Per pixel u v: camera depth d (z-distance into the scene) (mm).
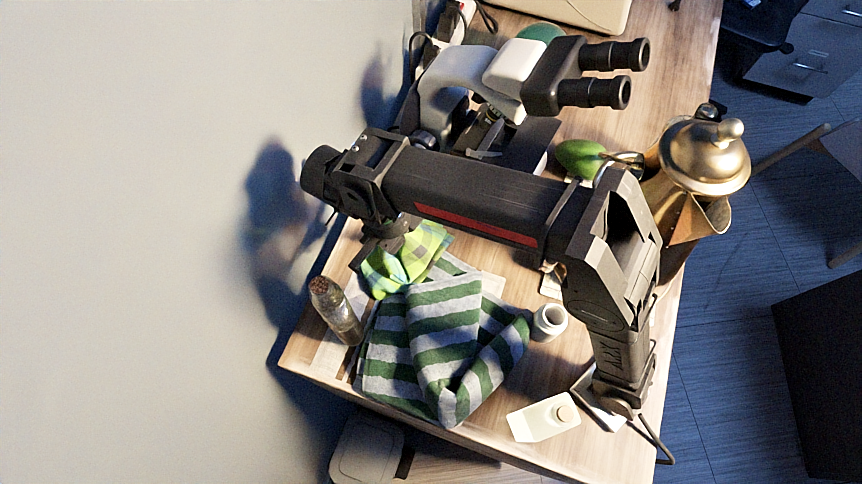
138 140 357
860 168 1681
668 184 527
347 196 464
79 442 400
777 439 1651
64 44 281
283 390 863
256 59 466
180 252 449
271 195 584
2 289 292
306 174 520
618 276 344
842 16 1821
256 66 470
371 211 488
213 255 504
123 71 326
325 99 644
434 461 1606
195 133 416
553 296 757
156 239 411
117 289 386
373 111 848
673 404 1693
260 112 503
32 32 262
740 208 2023
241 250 557
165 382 494
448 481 1582
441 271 756
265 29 465
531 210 357
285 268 696
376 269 759
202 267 491
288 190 624
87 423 402
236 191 507
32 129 279
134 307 412
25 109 271
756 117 2223
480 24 1006
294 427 1009
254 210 556
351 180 442
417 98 694
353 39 669
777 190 2062
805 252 1944
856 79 2328
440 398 620
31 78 269
